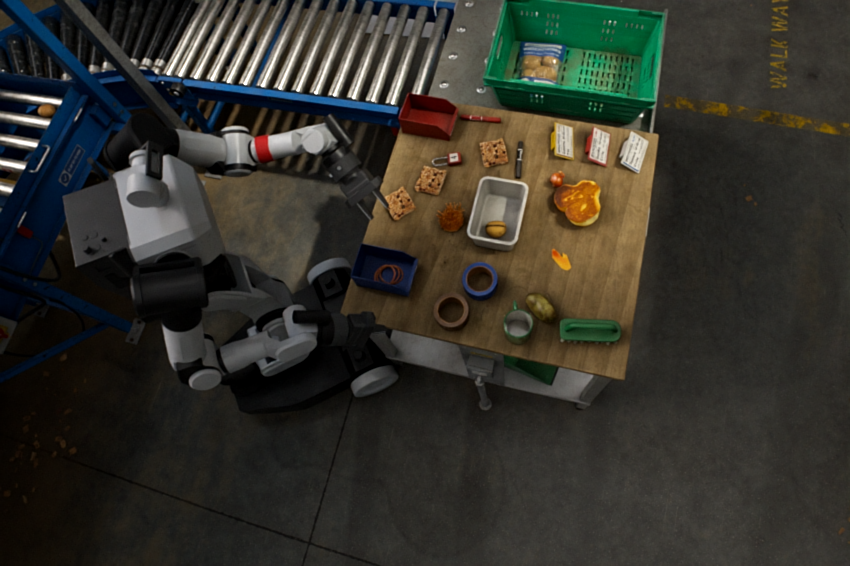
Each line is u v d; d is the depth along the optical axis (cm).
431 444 235.6
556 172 184.6
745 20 294.8
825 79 276.3
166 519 236.3
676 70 288.1
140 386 259.7
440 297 168.7
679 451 222.9
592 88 215.2
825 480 212.3
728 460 219.4
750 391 227.8
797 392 225.3
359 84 230.5
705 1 302.4
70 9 191.4
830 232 247.7
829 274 241.0
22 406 262.8
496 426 235.1
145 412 254.8
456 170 189.1
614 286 168.6
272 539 228.7
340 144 154.4
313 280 250.3
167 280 118.6
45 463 251.2
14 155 262.7
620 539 214.0
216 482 239.7
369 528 226.2
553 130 190.4
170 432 250.1
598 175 182.4
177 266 124.9
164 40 257.8
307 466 238.0
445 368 226.3
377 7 250.5
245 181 293.9
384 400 244.5
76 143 222.0
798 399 224.3
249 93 236.3
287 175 292.1
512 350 165.3
